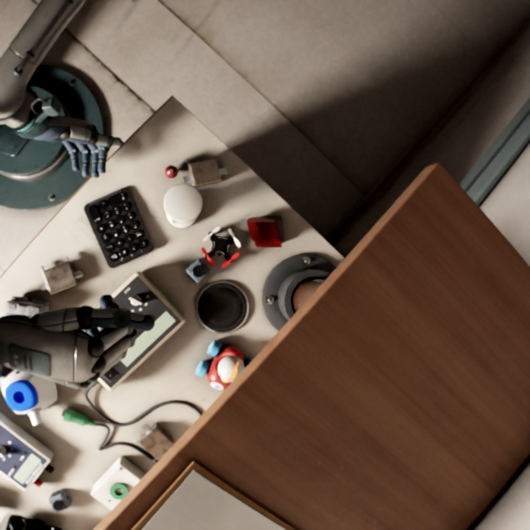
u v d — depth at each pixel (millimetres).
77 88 1670
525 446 450
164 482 382
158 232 912
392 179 1848
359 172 1930
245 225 944
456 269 428
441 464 431
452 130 1703
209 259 904
